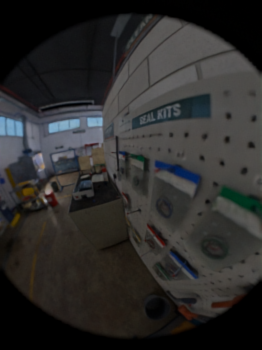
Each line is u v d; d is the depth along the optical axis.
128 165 0.436
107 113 0.823
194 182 0.126
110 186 0.988
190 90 0.088
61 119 3.286
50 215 1.406
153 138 0.227
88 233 0.724
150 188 0.298
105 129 1.050
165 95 0.140
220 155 0.089
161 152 0.213
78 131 4.192
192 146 0.133
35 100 1.216
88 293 0.324
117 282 0.547
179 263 0.167
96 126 4.662
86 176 1.282
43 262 0.436
